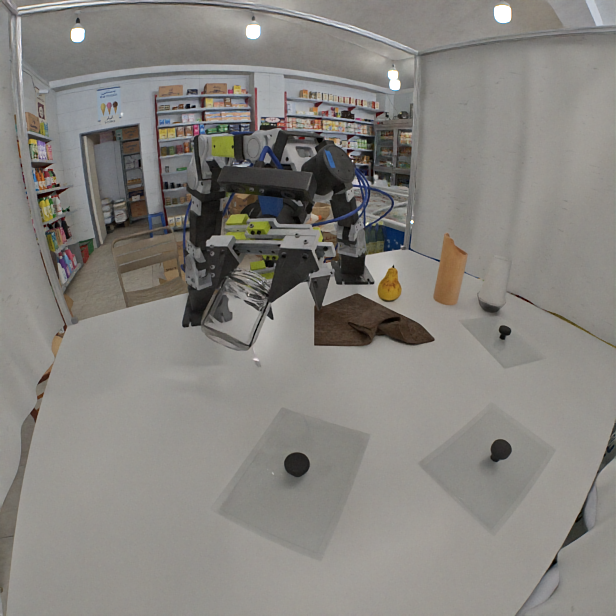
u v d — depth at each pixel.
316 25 2.577
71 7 0.341
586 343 0.615
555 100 0.559
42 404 0.428
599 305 0.624
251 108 4.454
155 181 4.508
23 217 0.510
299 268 0.338
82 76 2.788
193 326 0.717
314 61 3.933
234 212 3.646
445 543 0.264
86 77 2.831
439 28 2.292
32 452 0.328
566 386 0.482
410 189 1.180
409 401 0.495
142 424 0.430
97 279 3.049
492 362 0.579
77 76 2.745
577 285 0.689
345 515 0.314
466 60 0.750
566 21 1.214
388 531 0.290
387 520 0.304
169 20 2.047
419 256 1.227
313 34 2.847
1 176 0.401
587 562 0.158
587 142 0.529
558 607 0.128
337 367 0.585
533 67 0.561
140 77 3.461
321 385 0.538
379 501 0.330
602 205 0.553
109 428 0.411
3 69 0.321
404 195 2.527
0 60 0.302
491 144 0.809
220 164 0.569
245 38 2.867
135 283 2.896
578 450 0.341
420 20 2.194
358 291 0.901
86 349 0.606
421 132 1.055
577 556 0.177
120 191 6.159
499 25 1.855
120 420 0.431
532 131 0.660
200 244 0.665
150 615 0.178
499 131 0.768
